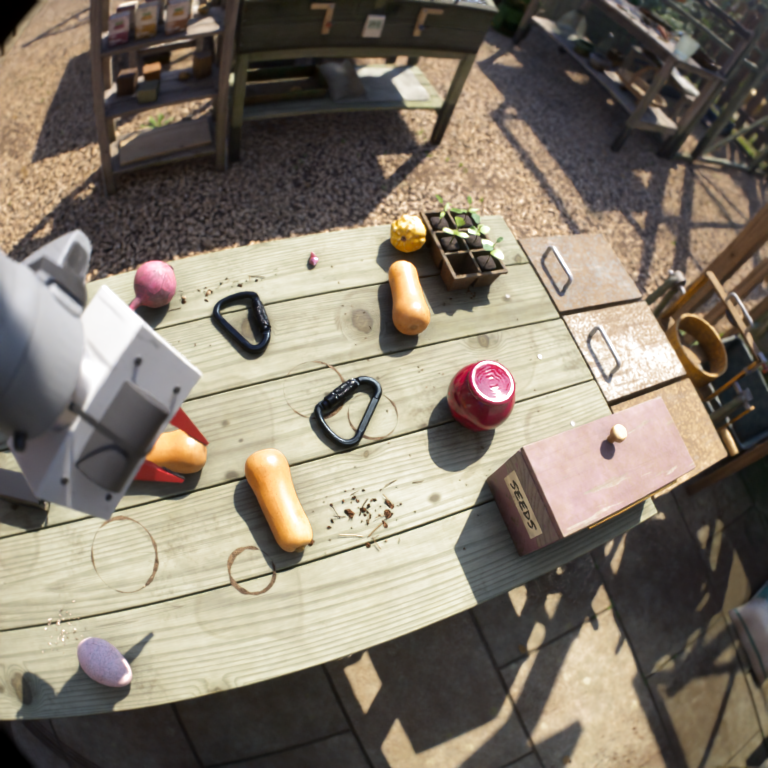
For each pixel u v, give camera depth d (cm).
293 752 105.5
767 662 150.6
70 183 160.0
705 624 158.8
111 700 44.2
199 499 61.4
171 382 31.6
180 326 71.3
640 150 302.3
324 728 111.6
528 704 130.2
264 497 60.4
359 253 87.8
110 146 160.6
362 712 117.0
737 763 133.1
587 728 130.3
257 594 58.4
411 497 71.0
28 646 42.2
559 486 63.9
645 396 100.8
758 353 116.2
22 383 18.7
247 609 57.1
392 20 157.5
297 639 57.4
